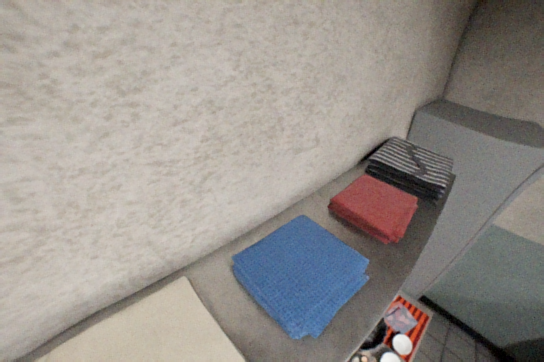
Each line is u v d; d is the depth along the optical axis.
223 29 0.195
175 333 0.207
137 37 0.148
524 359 1.291
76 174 0.160
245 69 0.235
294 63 0.278
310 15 0.254
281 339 0.230
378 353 0.834
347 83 0.383
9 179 0.129
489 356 1.389
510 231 1.075
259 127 0.291
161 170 0.223
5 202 0.133
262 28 0.222
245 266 0.282
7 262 0.150
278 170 0.362
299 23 0.250
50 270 0.172
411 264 0.317
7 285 0.157
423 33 0.543
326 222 0.405
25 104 0.119
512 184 0.588
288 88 0.293
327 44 0.301
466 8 0.778
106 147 0.171
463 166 0.708
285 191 0.406
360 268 0.278
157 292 0.248
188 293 0.253
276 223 0.401
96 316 0.225
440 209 0.431
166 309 0.231
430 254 0.942
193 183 0.260
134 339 0.193
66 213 0.164
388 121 0.621
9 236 0.143
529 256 1.050
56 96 0.128
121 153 0.184
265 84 0.264
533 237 1.009
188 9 0.163
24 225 0.146
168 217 0.255
